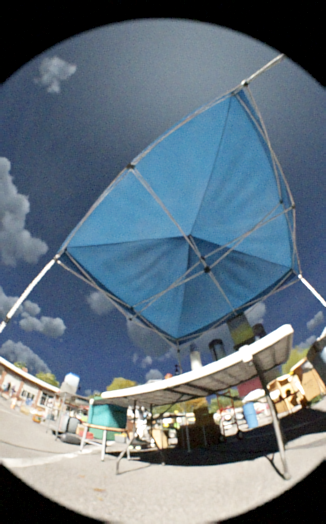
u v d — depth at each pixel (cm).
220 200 202.4
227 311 293.0
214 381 95.3
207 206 221.2
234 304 283.8
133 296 263.8
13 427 87.7
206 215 233.4
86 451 116.8
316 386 217.3
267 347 68.5
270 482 22.1
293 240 182.5
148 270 257.1
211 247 276.1
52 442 107.0
